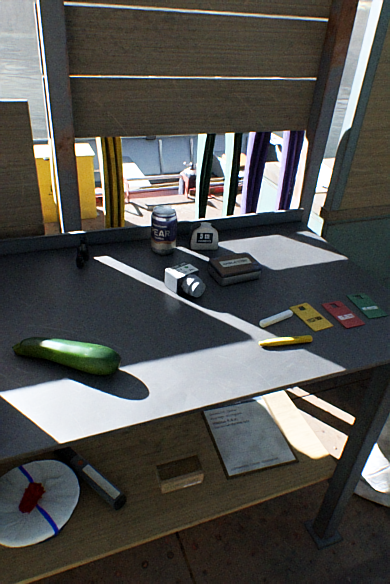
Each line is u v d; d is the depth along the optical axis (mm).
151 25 1043
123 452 1291
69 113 1033
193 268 1006
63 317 901
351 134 1340
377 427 1090
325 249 1226
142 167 5365
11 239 1072
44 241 1102
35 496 1105
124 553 1305
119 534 1098
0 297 942
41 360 795
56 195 1233
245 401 1478
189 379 780
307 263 1154
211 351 845
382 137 1393
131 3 1004
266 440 1354
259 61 1181
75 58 1023
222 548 1336
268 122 1286
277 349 863
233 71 1170
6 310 907
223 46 1127
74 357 754
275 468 1282
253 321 933
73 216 1171
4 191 1074
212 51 1124
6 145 1021
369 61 1230
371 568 1316
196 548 1331
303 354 856
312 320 945
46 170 2852
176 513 1152
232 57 1150
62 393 735
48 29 931
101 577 1247
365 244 1650
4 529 1054
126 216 3214
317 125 1292
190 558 1306
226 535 1369
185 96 1160
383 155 1434
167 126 1185
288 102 1275
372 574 1302
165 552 1315
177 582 1249
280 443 1349
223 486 1224
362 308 995
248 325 920
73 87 1053
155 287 1014
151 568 1276
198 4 1055
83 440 669
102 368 748
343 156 1375
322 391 1900
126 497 1179
